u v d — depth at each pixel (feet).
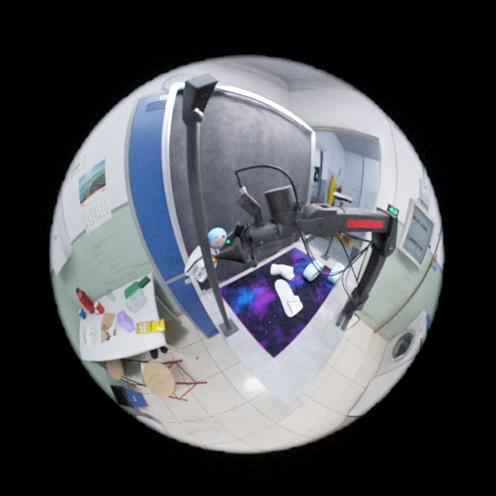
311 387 1.667
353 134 1.331
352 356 2.048
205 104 0.201
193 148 0.328
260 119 0.920
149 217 1.060
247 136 1.029
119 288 1.930
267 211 1.885
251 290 1.834
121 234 1.695
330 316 1.338
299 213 0.671
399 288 1.522
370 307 2.749
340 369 1.840
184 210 1.103
